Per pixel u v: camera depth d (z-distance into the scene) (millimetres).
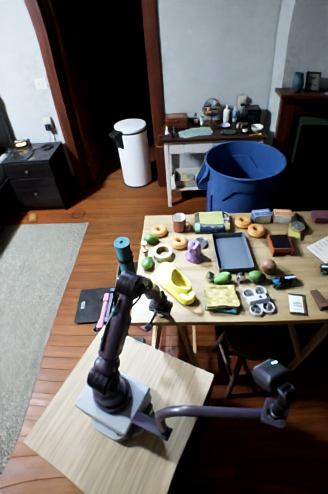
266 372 596
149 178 3417
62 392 1123
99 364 817
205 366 1829
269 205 2271
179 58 2492
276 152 2288
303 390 1668
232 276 1419
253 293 1332
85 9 3759
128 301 820
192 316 1267
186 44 2409
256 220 1674
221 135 2577
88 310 2156
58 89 2662
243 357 1429
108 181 3541
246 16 2235
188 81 2627
